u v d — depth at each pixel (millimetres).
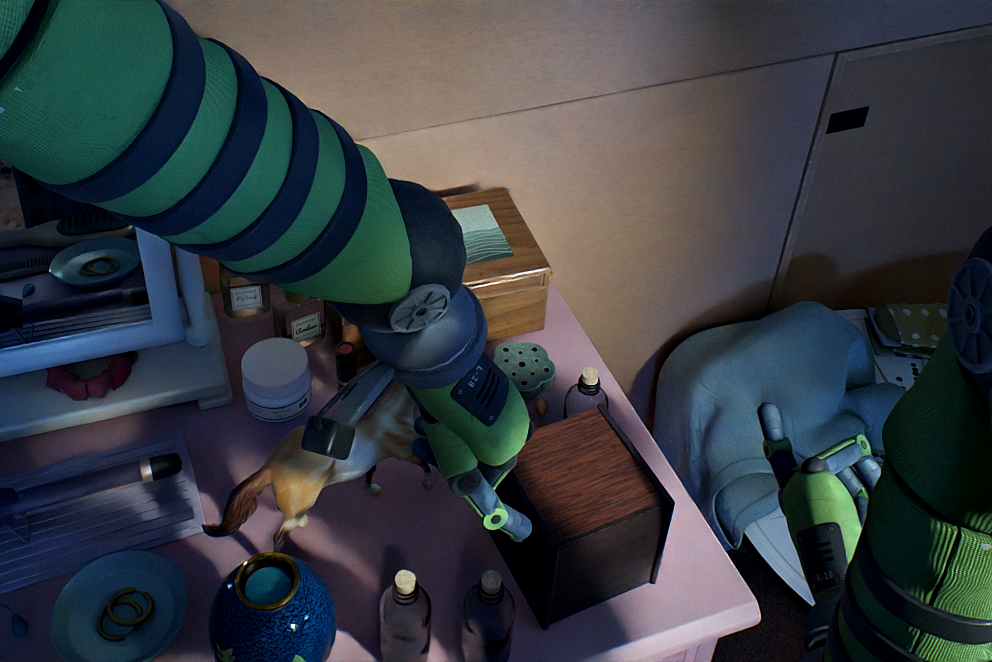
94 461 994
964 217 1673
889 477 503
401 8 1080
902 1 1313
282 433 1028
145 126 369
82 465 990
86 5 344
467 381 617
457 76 1152
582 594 867
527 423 659
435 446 640
